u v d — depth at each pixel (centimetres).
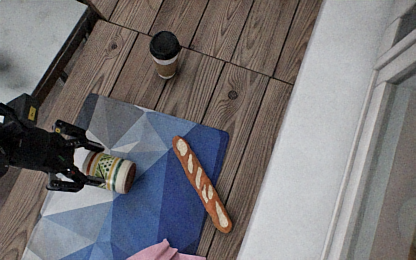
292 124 56.0
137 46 65.9
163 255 55.4
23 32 64.0
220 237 57.3
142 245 56.8
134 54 65.5
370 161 48.1
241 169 60.1
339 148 52.7
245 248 51.7
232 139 61.4
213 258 56.5
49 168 44.4
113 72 64.6
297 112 56.5
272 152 58.1
